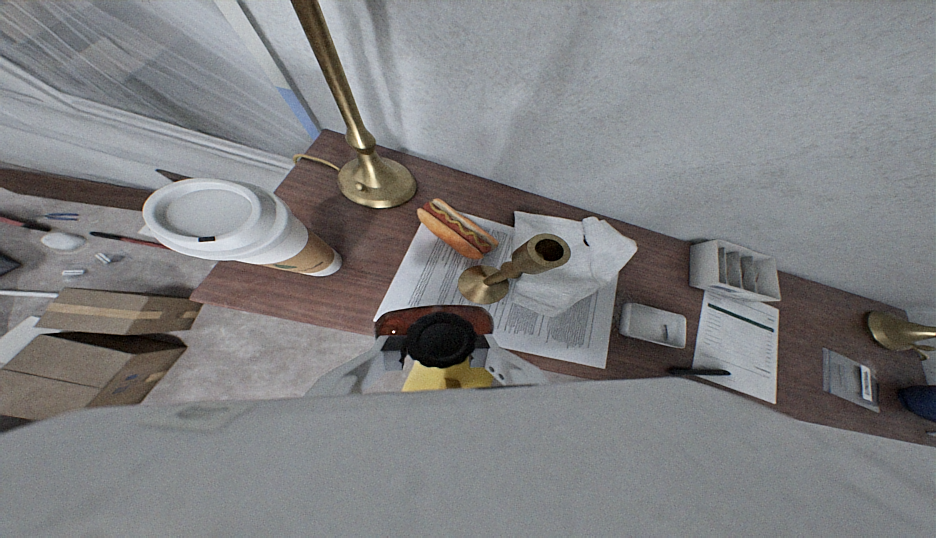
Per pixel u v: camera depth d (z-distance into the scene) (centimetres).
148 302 75.7
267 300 25.1
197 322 92.1
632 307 34.4
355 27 20.4
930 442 39.8
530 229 32.8
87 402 68.1
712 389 5.7
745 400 5.3
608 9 16.0
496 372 8.6
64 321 69.7
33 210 91.1
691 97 20.1
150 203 12.7
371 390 98.1
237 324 94.7
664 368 33.0
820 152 22.3
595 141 26.4
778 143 22.3
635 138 25.0
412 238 30.5
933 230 28.4
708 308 37.6
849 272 41.5
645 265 37.4
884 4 13.4
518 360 7.8
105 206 96.4
